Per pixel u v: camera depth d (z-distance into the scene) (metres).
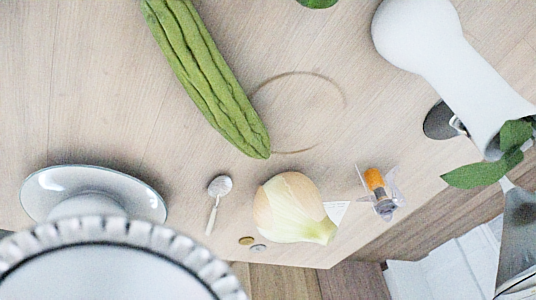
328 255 0.545
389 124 0.314
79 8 0.192
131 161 0.305
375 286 2.534
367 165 0.361
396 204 0.327
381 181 0.353
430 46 0.183
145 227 0.051
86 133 0.271
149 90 0.248
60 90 0.235
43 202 0.313
